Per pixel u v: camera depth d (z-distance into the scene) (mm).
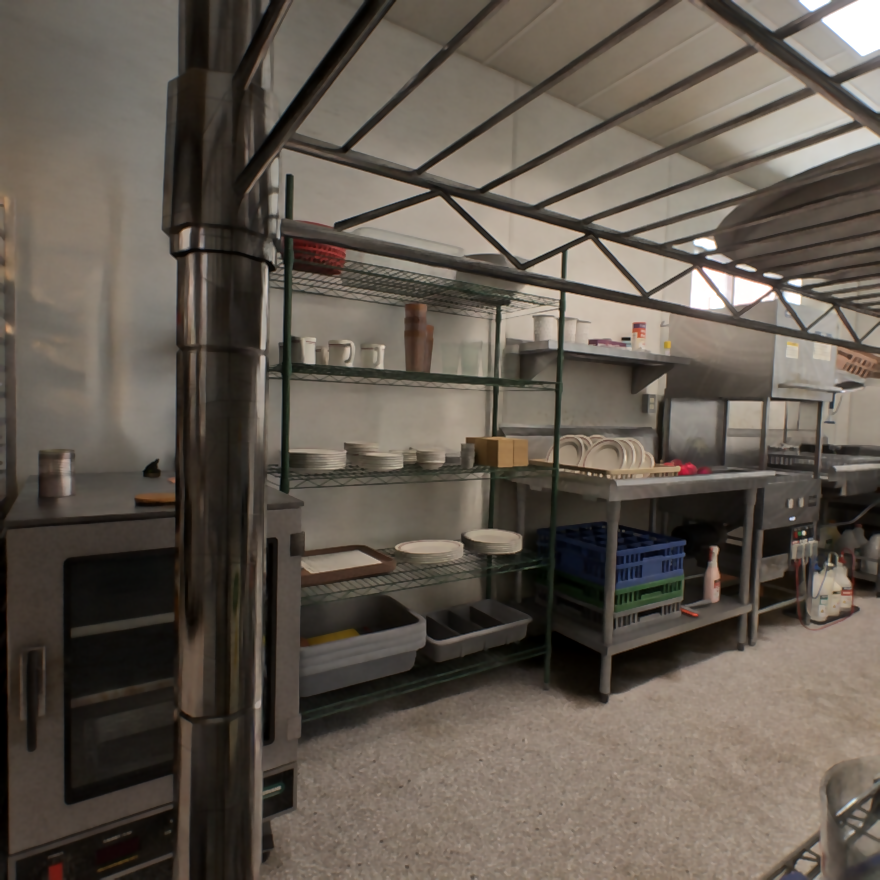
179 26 148
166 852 1248
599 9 2208
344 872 1417
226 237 145
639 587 2431
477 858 1475
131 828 1206
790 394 2913
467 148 2560
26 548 1073
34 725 1050
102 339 1832
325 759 1870
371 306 2347
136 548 1178
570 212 2933
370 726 2073
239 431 151
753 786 1801
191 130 141
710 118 2981
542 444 2846
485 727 2090
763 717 2222
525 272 226
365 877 1404
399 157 2376
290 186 1665
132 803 1203
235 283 148
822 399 3110
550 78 139
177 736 157
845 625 3266
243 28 145
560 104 2850
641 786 1784
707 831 1598
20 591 1072
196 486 149
